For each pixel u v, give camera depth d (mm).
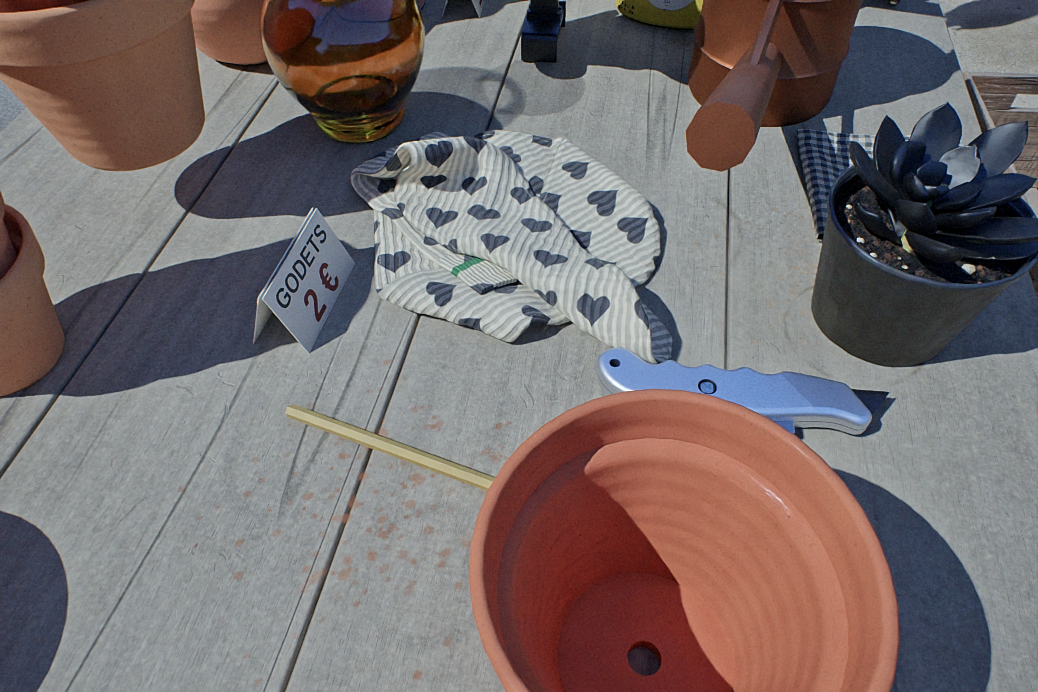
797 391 385
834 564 254
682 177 524
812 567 259
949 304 363
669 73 608
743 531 289
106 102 411
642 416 281
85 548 356
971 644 322
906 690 311
